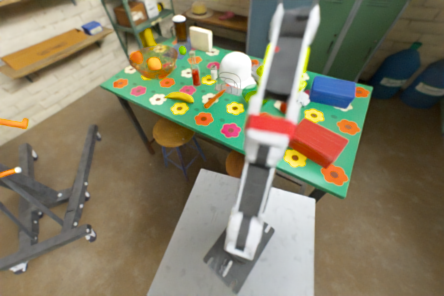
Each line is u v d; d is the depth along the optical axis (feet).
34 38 5.823
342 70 6.142
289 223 2.046
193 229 2.055
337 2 5.112
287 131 1.021
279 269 1.810
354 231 4.224
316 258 3.954
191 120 3.037
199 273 1.820
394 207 4.495
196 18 7.909
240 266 1.810
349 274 3.786
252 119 1.067
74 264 4.109
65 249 4.289
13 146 6.125
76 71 7.031
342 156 2.520
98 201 4.903
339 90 2.962
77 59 6.909
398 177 4.924
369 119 6.116
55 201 4.445
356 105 3.065
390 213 4.421
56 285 3.921
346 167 2.423
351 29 5.339
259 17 6.333
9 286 3.975
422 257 3.929
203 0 8.380
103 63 7.695
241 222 1.486
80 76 7.182
